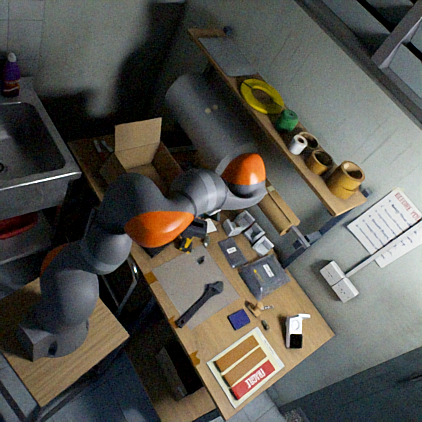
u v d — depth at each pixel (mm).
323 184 1538
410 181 1495
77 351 1569
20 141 2054
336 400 2214
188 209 1122
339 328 1927
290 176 1906
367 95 1532
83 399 2081
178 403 2103
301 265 2002
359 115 1576
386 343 1754
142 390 2214
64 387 1483
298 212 1927
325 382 2090
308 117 1750
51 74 2040
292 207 1947
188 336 1649
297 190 1897
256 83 1746
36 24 1773
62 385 1484
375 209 1624
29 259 2387
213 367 1610
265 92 1756
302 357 1799
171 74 2382
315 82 1682
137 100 2559
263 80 1807
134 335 2073
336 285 1835
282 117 1591
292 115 1599
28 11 1707
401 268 1611
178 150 2237
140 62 2311
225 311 1781
